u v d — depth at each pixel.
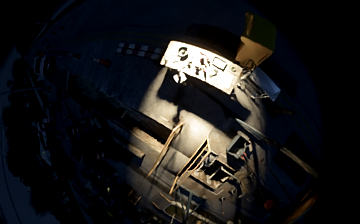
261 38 0.717
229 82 1.673
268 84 1.208
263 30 0.602
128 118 5.189
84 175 8.636
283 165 1.887
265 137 1.371
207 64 1.738
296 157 0.631
